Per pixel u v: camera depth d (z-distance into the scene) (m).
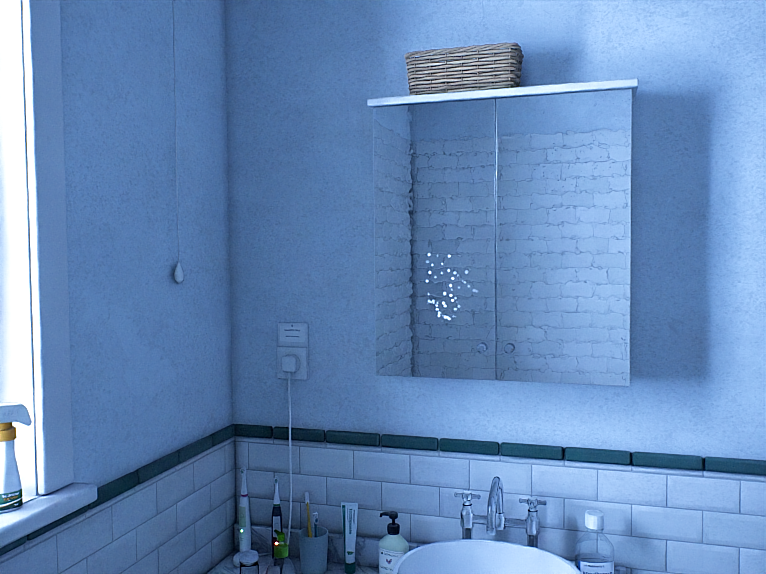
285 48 1.792
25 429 1.222
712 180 1.517
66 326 1.263
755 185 1.493
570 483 1.624
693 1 1.511
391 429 1.755
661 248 1.553
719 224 1.516
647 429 1.578
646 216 1.559
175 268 1.603
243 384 1.871
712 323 1.529
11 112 1.200
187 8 1.668
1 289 1.224
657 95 1.541
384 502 1.761
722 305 1.522
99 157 1.374
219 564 1.780
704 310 1.533
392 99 1.559
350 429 1.787
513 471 1.661
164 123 1.581
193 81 1.695
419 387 1.729
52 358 1.231
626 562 1.596
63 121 1.255
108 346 1.401
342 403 1.790
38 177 1.198
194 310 1.703
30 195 1.197
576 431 1.624
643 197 1.559
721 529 1.534
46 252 1.216
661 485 1.567
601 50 1.570
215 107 1.794
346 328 1.778
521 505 1.660
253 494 1.867
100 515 1.368
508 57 1.501
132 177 1.472
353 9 1.734
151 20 1.533
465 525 1.604
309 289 1.803
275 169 1.815
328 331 1.793
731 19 1.492
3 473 1.143
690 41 1.517
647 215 1.558
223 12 1.830
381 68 1.720
